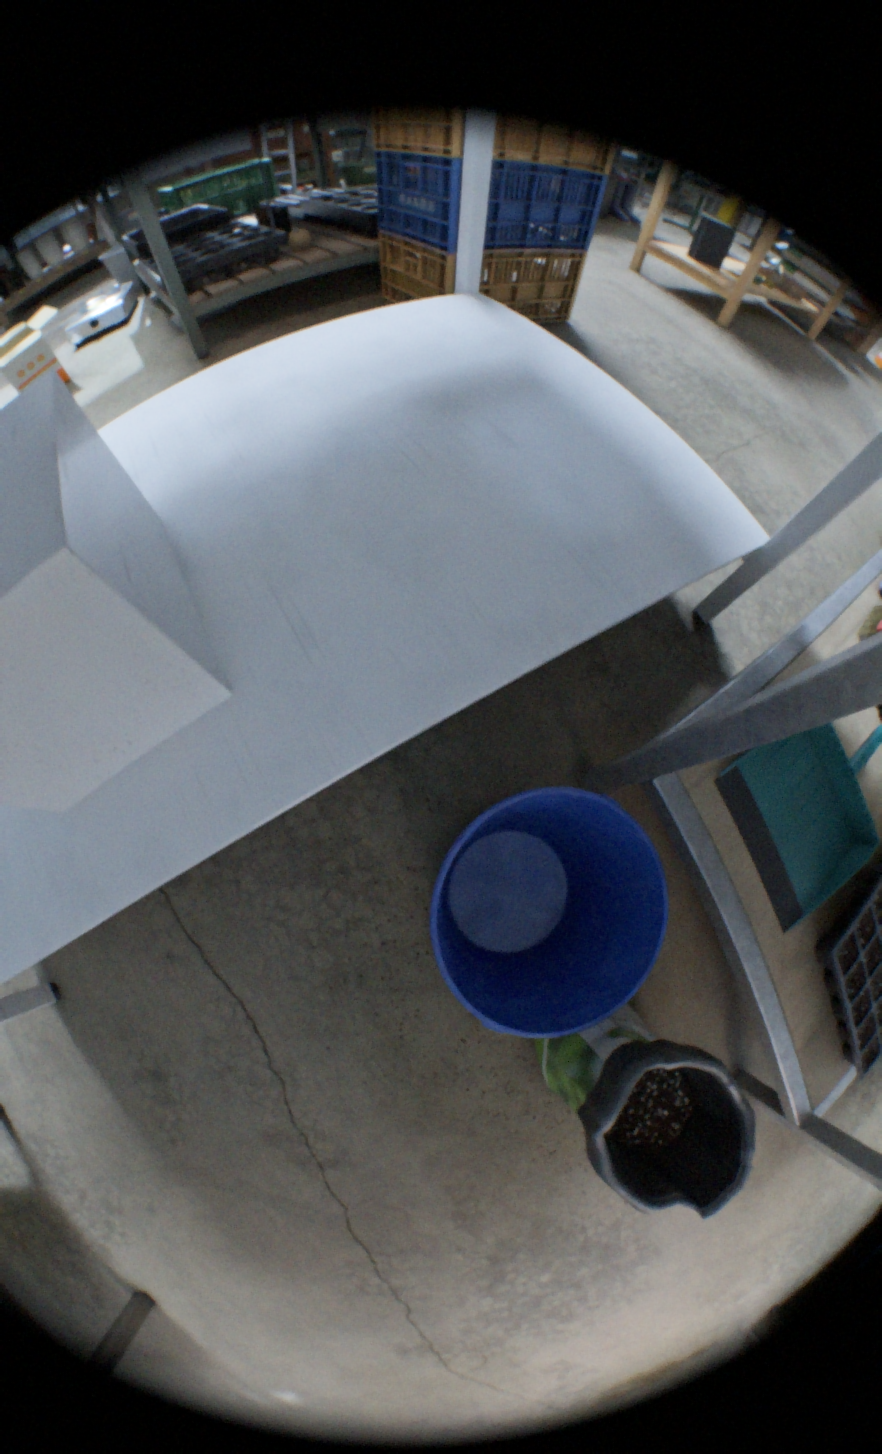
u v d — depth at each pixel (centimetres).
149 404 53.7
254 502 48.0
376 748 42.5
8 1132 53.1
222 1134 55.8
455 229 51.5
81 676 26.8
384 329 55.7
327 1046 58.8
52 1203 50.0
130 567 27.2
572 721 66.5
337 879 63.1
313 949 61.4
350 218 67.1
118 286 88.1
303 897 62.7
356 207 63.4
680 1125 40.4
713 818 43.9
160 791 42.1
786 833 42.9
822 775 44.2
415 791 65.0
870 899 36.6
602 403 51.6
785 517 75.2
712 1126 35.1
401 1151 55.5
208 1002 60.0
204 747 42.8
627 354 85.9
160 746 42.9
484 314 57.0
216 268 68.5
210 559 46.6
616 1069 32.3
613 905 48.7
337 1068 58.2
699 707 46.3
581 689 67.4
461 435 49.6
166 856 41.0
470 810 64.5
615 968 42.6
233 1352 42.5
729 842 43.4
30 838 41.3
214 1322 45.1
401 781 65.3
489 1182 54.0
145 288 101.1
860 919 36.8
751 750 43.3
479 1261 50.3
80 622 22.6
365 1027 59.4
